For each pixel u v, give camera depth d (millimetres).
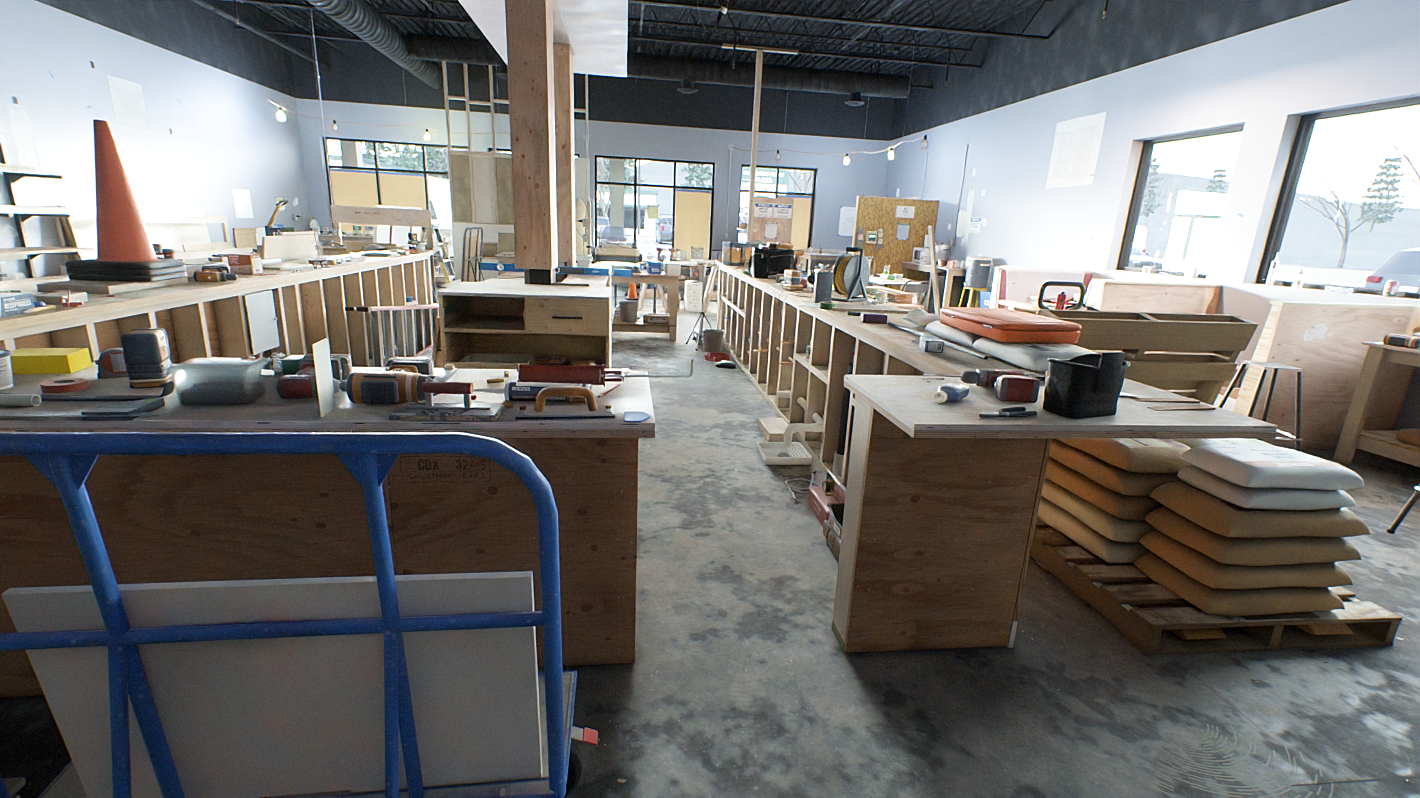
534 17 3653
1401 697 2204
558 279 5732
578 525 1995
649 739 1855
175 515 1825
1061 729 1973
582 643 2107
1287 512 2341
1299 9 5684
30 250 6563
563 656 2111
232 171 10572
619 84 13258
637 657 2198
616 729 1885
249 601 1099
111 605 1044
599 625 2098
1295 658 2379
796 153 14083
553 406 1621
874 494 2105
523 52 3692
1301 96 5651
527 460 1049
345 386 1645
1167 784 1795
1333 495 2339
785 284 5099
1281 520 2305
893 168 14062
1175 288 6300
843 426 3737
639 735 1867
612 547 2031
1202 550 2395
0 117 6714
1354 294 5227
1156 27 7177
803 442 4417
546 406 1618
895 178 13952
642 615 2432
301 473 1840
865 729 1931
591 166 13601
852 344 3833
